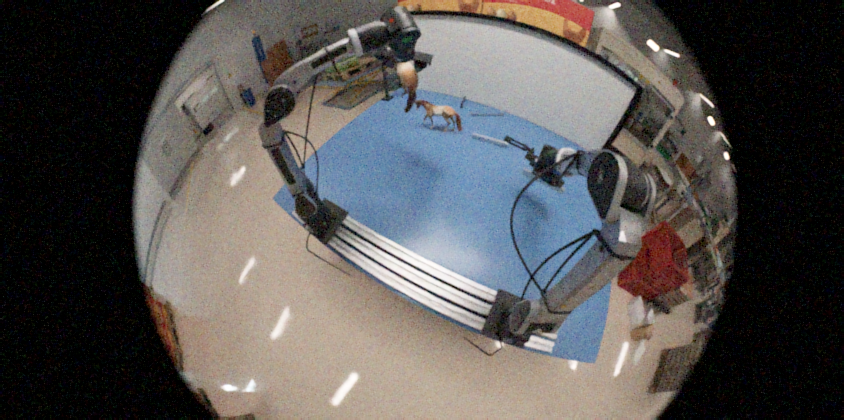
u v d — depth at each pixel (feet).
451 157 2.390
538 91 2.501
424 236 1.806
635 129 5.491
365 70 7.233
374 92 8.341
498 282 1.574
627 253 0.406
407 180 2.169
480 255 1.713
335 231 1.695
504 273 1.618
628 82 1.290
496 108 3.215
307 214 1.368
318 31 15.361
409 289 1.462
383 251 1.714
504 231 1.847
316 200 1.430
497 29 1.925
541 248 1.744
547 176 1.202
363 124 2.827
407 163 2.317
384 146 2.498
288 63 10.372
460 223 1.888
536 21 1.649
